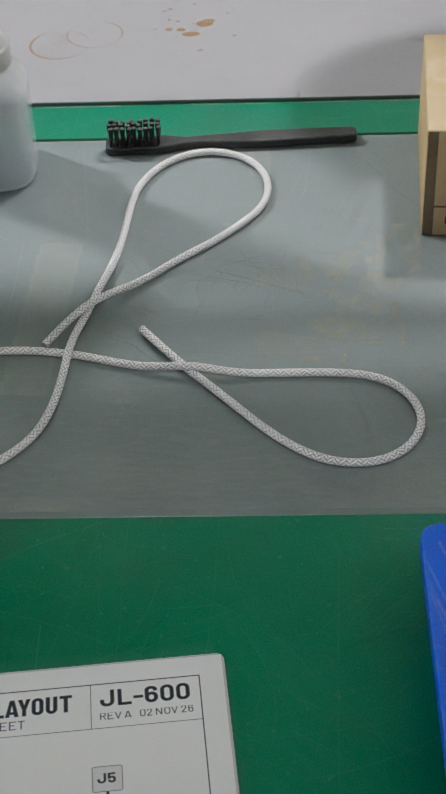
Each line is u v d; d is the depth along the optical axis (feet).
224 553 2.360
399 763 2.052
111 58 3.584
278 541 2.376
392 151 3.251
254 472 2.502
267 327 2.797
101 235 3.044
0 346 2.780
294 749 2.075
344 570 2.324
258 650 2.209
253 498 2.455
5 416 2.630
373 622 2.243
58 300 2.882
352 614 2.256
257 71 3.513
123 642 2.229
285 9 3.748
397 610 2.259
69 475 2.511
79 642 2.232
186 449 2.550
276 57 3.561
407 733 2.089
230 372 2.673
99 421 2.612
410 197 3.113
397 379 2.672
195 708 2.126
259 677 2.171
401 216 3.061
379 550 2.354
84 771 2.051
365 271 2.921
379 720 2.107
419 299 2.848
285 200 3.119
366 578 2.310
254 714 2.122
